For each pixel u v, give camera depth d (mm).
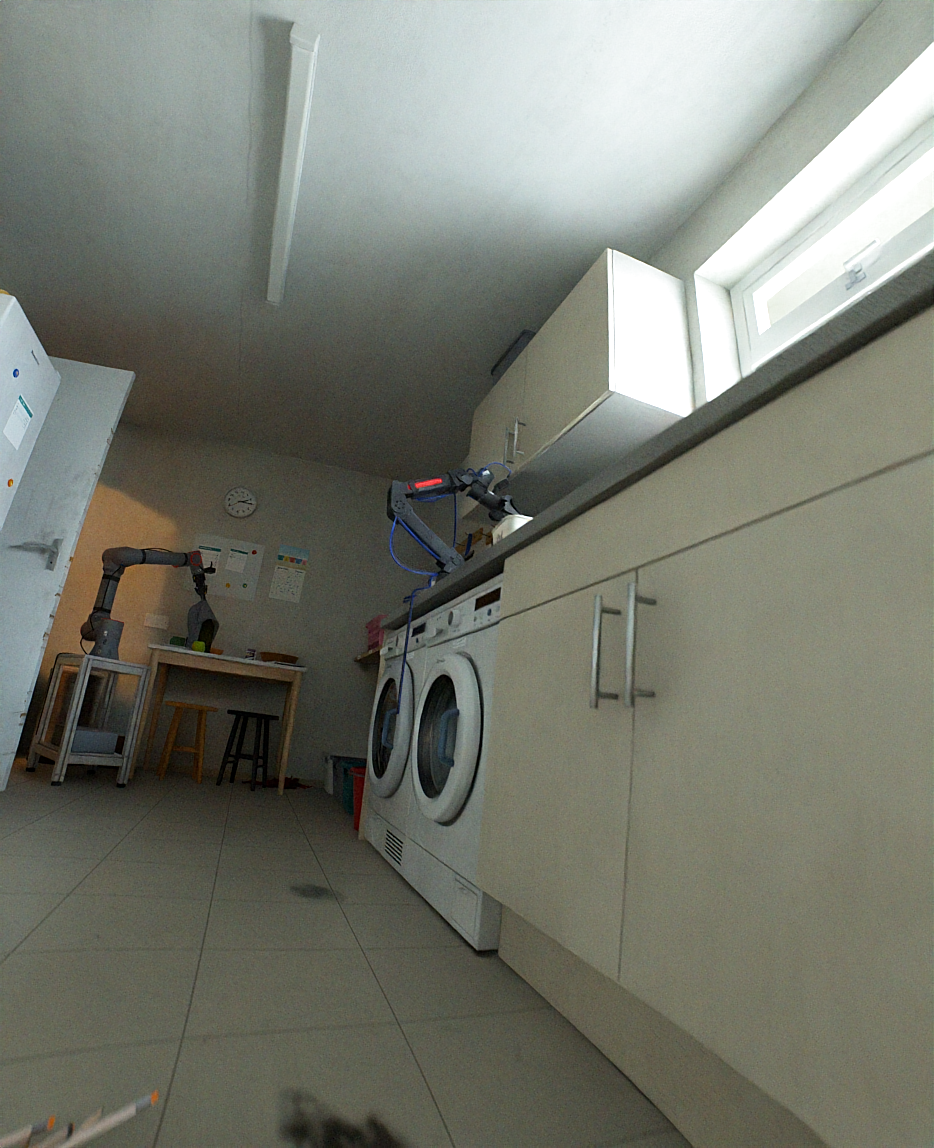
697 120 1595
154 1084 597
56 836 1525
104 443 2461
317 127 1726
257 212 2077
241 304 2610
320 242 2220
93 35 1501
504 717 1145
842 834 448
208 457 3969
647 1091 645
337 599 4057
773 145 1559
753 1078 465
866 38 1306
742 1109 531
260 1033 711
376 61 1516
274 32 1458
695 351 1775
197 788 2850
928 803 391
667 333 1773
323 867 1642
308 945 1031
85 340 2923
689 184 1813
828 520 536
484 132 1711
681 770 654
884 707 442
